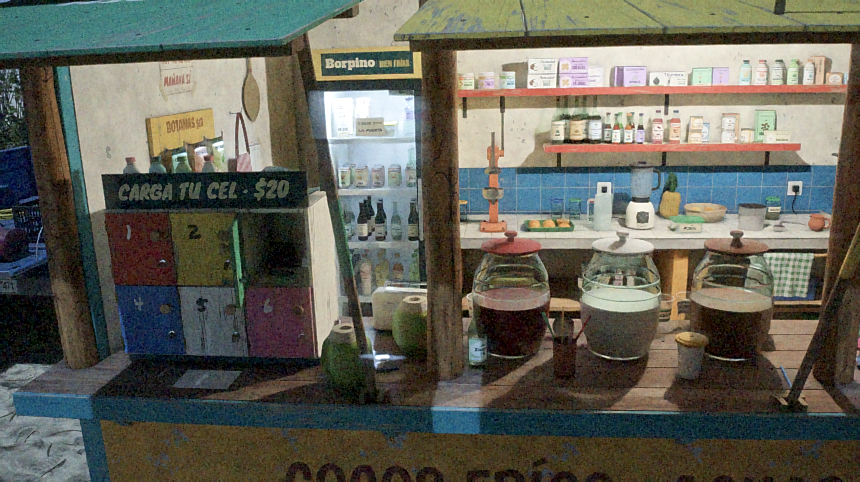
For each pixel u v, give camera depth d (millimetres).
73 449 3446
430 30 770
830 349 1950
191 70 2932
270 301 2139
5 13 1366
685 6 884
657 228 3947
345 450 2184
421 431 1928
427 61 1873
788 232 3774
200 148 2866
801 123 4097
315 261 2151
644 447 2072
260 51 843
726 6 871
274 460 2221
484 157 4354
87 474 3224
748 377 2030
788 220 4051
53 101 2047
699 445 2052
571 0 997
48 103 2033
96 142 2244
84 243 2187
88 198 2201
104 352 2296
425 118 1916
